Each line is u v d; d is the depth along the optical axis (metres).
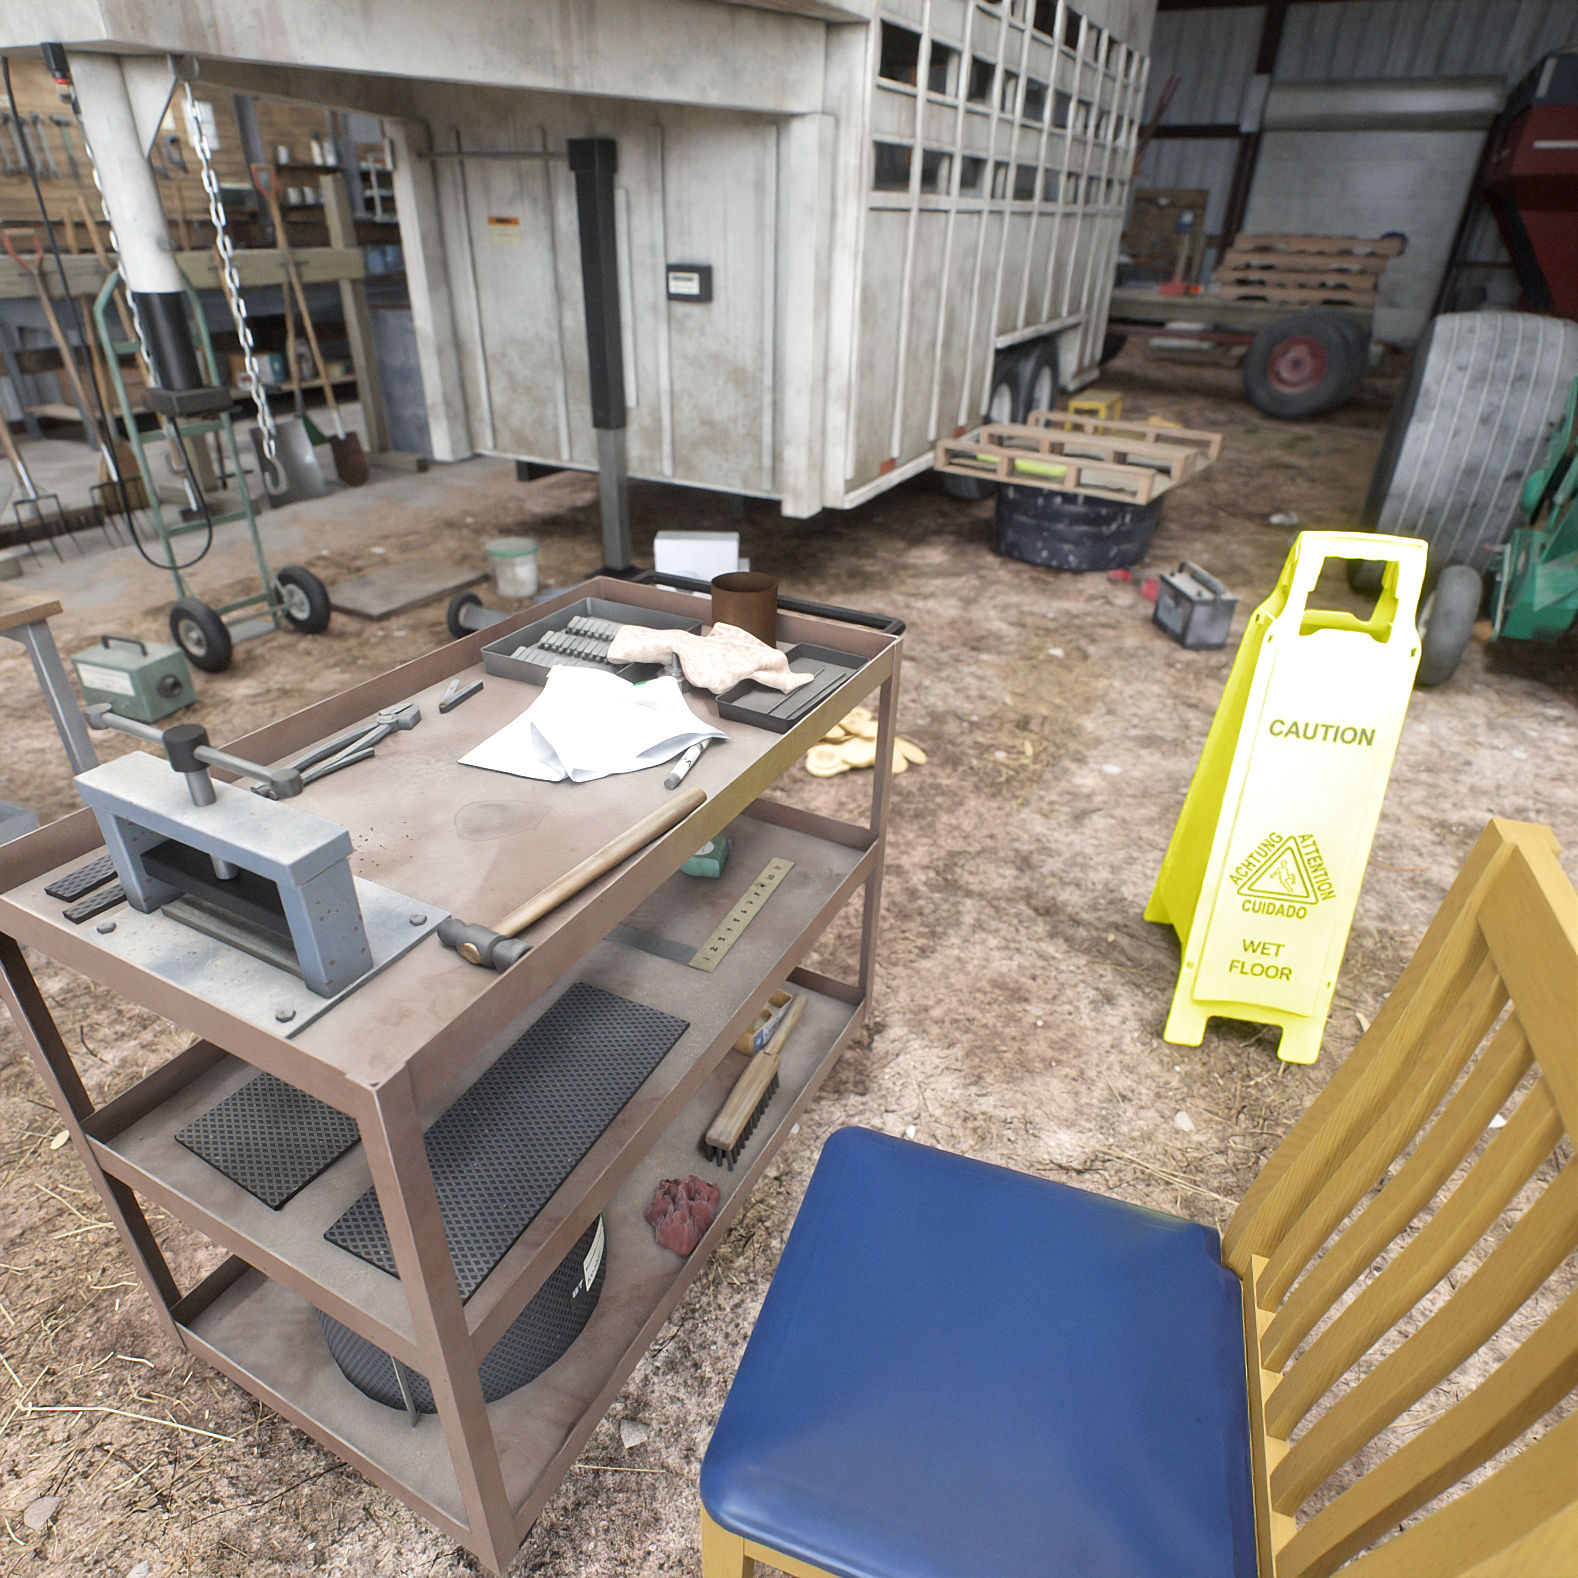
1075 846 2.569
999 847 2.558
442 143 3.910
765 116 3.310
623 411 4.024
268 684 3.321
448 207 4.023
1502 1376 0.621
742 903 1.538
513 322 4.119
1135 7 5.646
